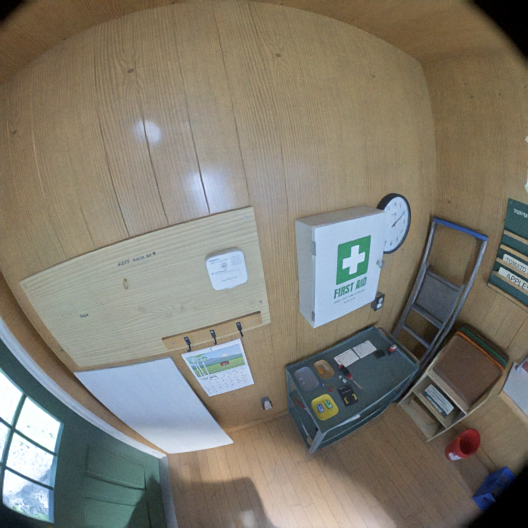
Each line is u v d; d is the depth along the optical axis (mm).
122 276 584
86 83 312
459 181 677
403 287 1125
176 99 434
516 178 298
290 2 289
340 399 776
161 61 360
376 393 737
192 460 1068
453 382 684
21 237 417
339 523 415
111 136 423
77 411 610
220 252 625
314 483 787
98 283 566
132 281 601
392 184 756
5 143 259
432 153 757
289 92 499
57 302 536
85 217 490
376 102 569
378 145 656
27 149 319
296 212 684
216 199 594
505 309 474
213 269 618
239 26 349
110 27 226
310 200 680
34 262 469
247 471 969
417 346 1244
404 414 1041
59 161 390
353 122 591
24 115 256
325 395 809
